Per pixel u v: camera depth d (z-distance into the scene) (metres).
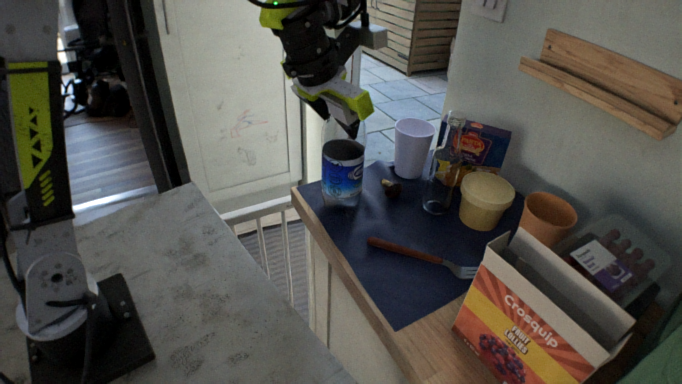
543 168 0.646
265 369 0.367
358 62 1.996
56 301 0.292
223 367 0.366
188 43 1.327
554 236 0.539
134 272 0.464
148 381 0.344
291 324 0.415
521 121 0.666
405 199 0.665
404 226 0.605
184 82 1.399
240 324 0.411
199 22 1.302
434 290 0.498
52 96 0.230
